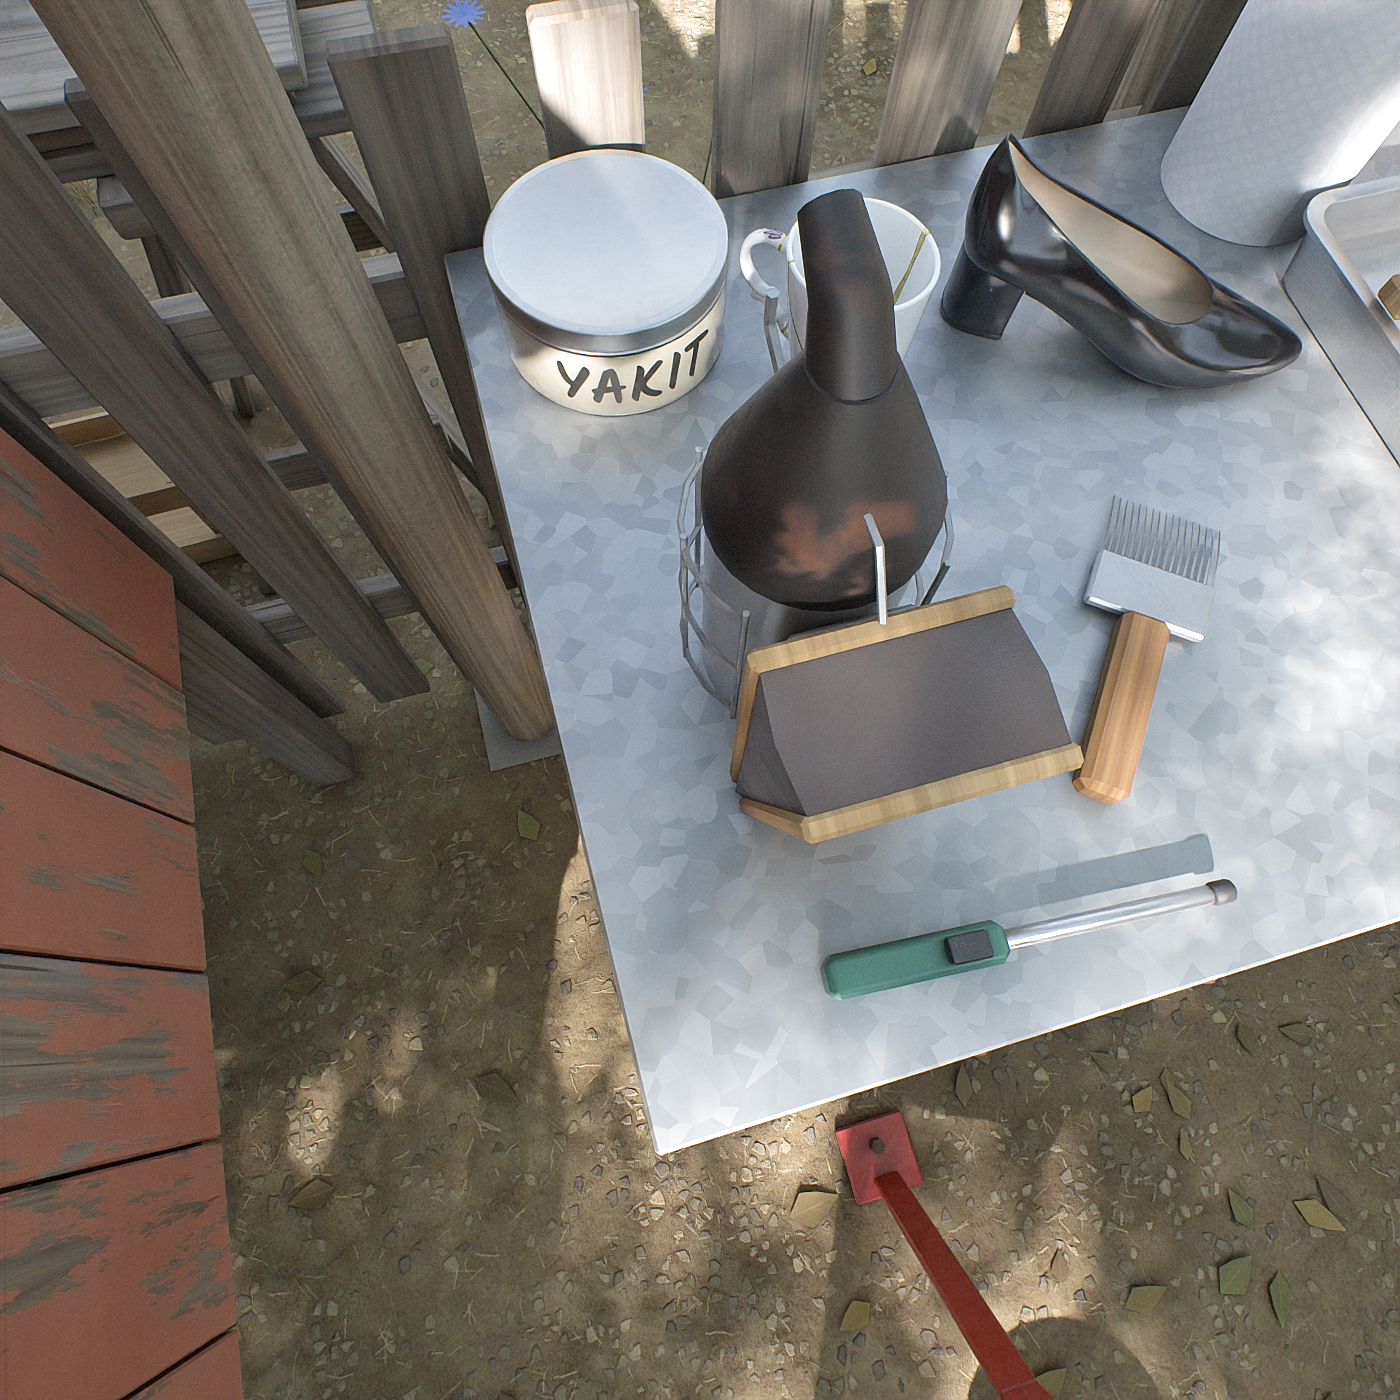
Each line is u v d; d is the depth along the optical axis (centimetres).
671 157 177.5
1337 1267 111.2
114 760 66.9
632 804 49.4
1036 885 48.1
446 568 84.0
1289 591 54.6
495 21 191.2
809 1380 106.4
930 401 59.3
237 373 71.7
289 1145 114.6
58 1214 49.9
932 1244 96.5
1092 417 59.0
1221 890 46.0
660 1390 105.9
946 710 33.3
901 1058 44.9
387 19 191.0
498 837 129.0
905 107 64.0
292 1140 114.8
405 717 135.3
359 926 124.4
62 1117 52.1
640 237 54.1
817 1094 44.3
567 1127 115.7
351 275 55.5
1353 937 125.5
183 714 79.6
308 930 124.1
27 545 63.3
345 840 128.6
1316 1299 110.0
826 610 36.7
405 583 103.4
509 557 104.5
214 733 125.3
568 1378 106.2
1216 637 53.4
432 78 53.3
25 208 53.7
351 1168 113.8
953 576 54.7
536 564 54.6
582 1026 120.1
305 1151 114.4
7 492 62.6
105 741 66.4
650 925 47.1
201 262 51.7
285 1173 113.5
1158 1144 115.9
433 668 138.2
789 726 33.0
